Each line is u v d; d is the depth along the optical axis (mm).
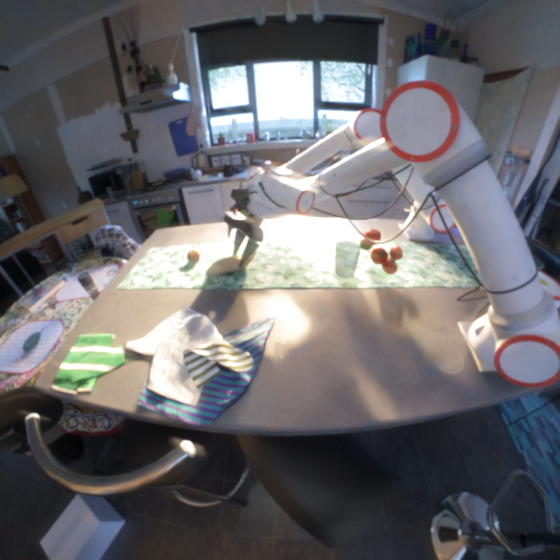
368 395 405
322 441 612
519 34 745
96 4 1062
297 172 877
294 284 693
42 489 739
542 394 966
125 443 548
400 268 727
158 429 588
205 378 443
